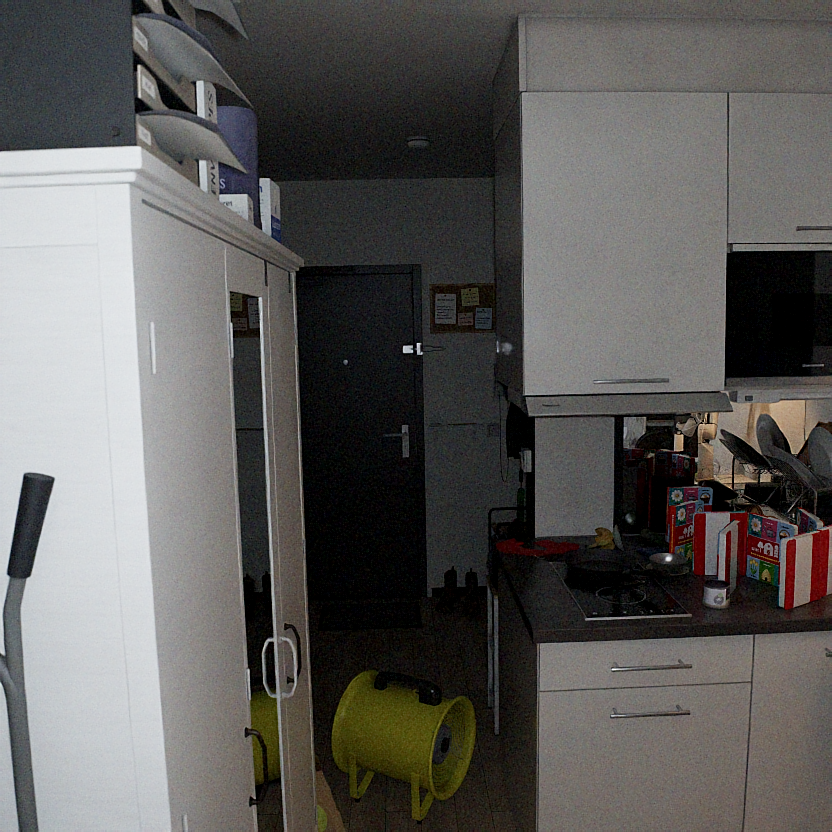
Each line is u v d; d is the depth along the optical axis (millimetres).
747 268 2187
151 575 802
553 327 2197
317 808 2306
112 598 810
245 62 2457
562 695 2065
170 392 894
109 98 749
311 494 4733
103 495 798
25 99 748
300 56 2417
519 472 4583
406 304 4618
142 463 788
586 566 2512
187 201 938
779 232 2178
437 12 2092
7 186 750
